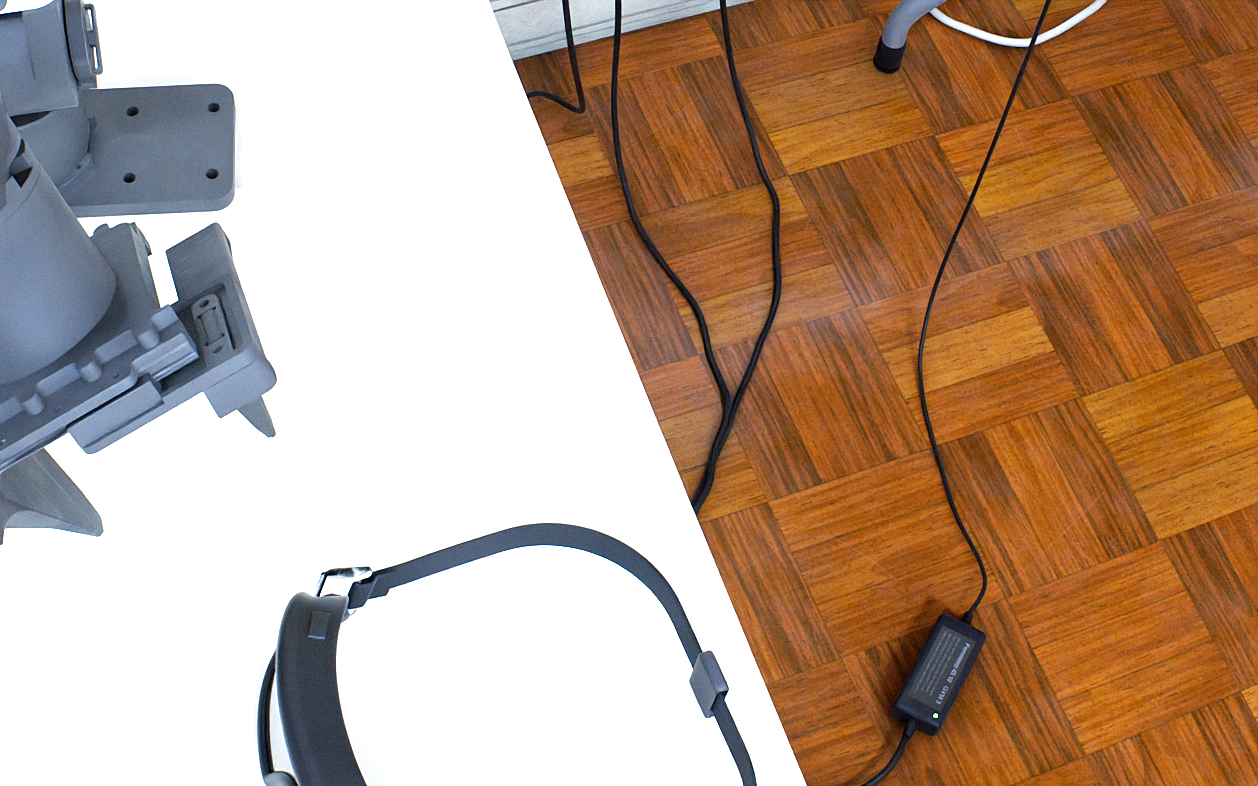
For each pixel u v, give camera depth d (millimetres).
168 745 819
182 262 660
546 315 953
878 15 2034
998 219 1913
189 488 885
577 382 936
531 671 857
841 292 1850
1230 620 1710
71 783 805
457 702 845
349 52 1025
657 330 1807
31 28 827
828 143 1940
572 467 912
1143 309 1876
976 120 1975
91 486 879
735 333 1814
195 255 660
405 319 944
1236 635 1703
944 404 1798
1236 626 1708
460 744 835
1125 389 1826
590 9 1943
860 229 1890
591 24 1962
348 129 999
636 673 862
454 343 940
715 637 875
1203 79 2037
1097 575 1721
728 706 858
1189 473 1786
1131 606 1709
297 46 1023
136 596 854
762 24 2011
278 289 945
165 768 814
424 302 950
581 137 1912
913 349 1825
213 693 834
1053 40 2042
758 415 1772
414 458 906
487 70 1028
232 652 845
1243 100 2029
